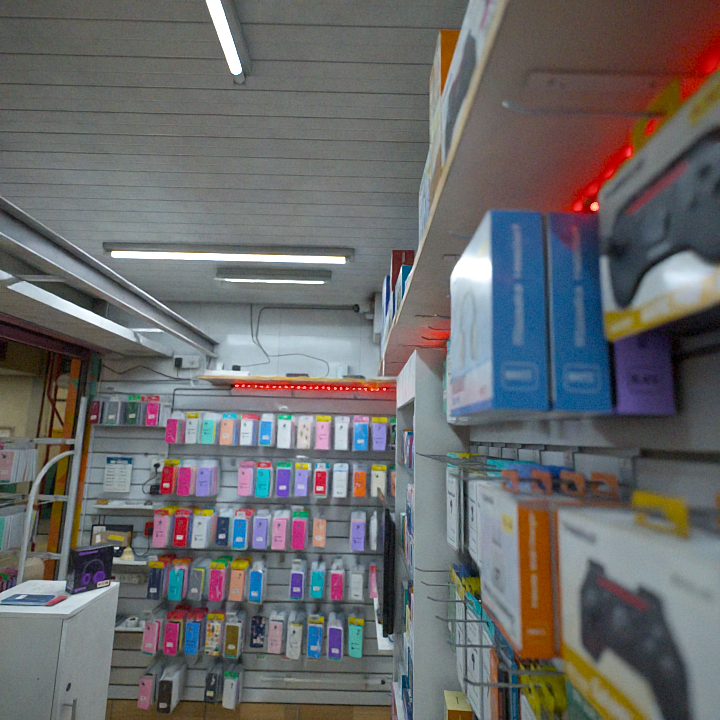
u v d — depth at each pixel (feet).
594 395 1.456
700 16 1.159
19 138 4.741
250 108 4.217
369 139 4.615
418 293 3.442
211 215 6.316
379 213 6.139
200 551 9.582
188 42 3.520
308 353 10.348
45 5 3.242
